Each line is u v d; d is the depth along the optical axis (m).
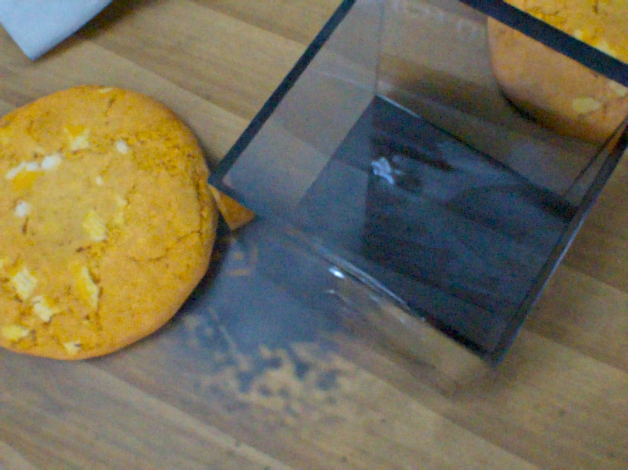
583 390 0.225
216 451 0.224
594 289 0.235
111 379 0.233
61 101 0.244
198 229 0.230
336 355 0.232
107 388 0.232
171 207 0.228
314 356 0.232
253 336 0.234
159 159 0.234
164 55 0.270
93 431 0.228
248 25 0.273
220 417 0.227
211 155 0.256
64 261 0.223
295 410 0.227
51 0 0.262
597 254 0.238
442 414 0.224
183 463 0.223
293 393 0.229
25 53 0.266
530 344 0.230
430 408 0.225
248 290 0.239
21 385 0.234
